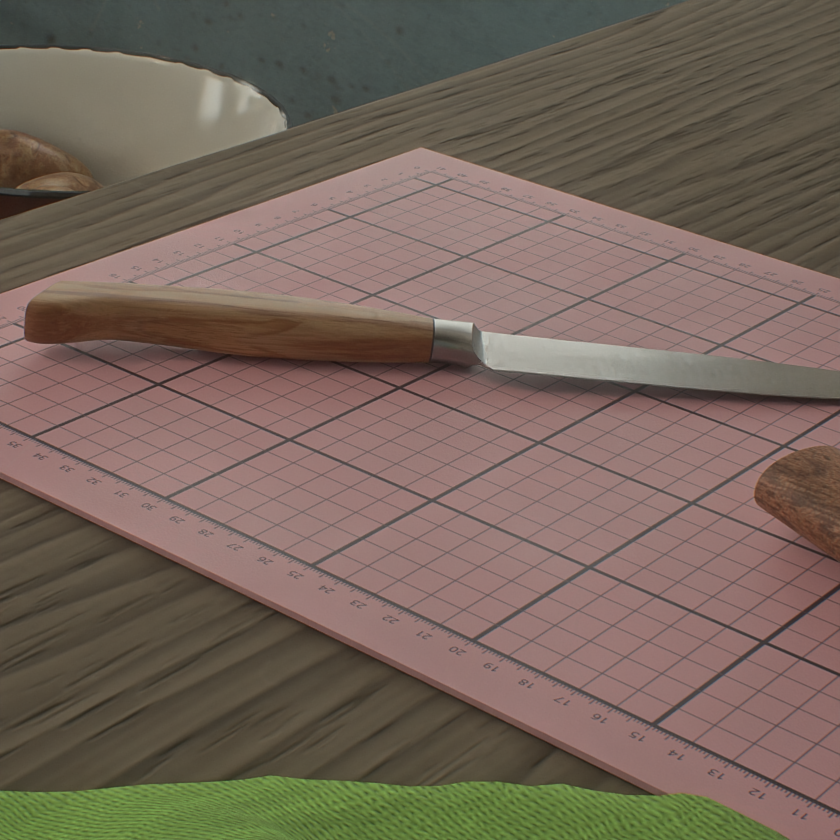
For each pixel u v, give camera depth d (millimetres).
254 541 563
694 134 894
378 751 488
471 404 645
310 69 2039
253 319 654
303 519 575
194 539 562
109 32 2189
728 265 759
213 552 557
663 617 543
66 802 446
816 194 838
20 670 508
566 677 516
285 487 591
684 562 569
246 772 478
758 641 536
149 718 494
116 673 509
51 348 661
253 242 749
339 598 541
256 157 835
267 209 779
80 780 472
